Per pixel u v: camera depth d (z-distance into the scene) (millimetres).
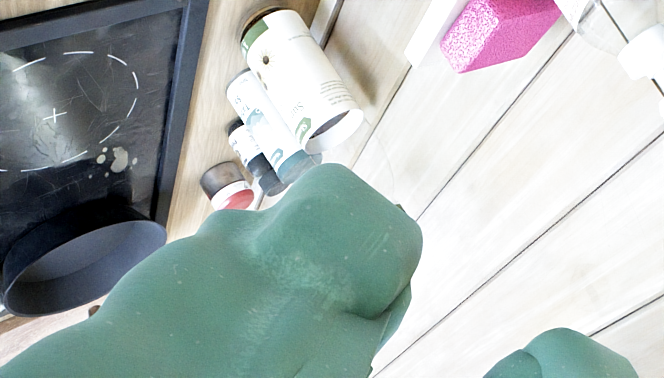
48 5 619
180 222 1175
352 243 71
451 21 567
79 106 758
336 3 825
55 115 748
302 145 796
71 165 846
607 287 722
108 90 761
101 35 682
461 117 766
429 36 578
